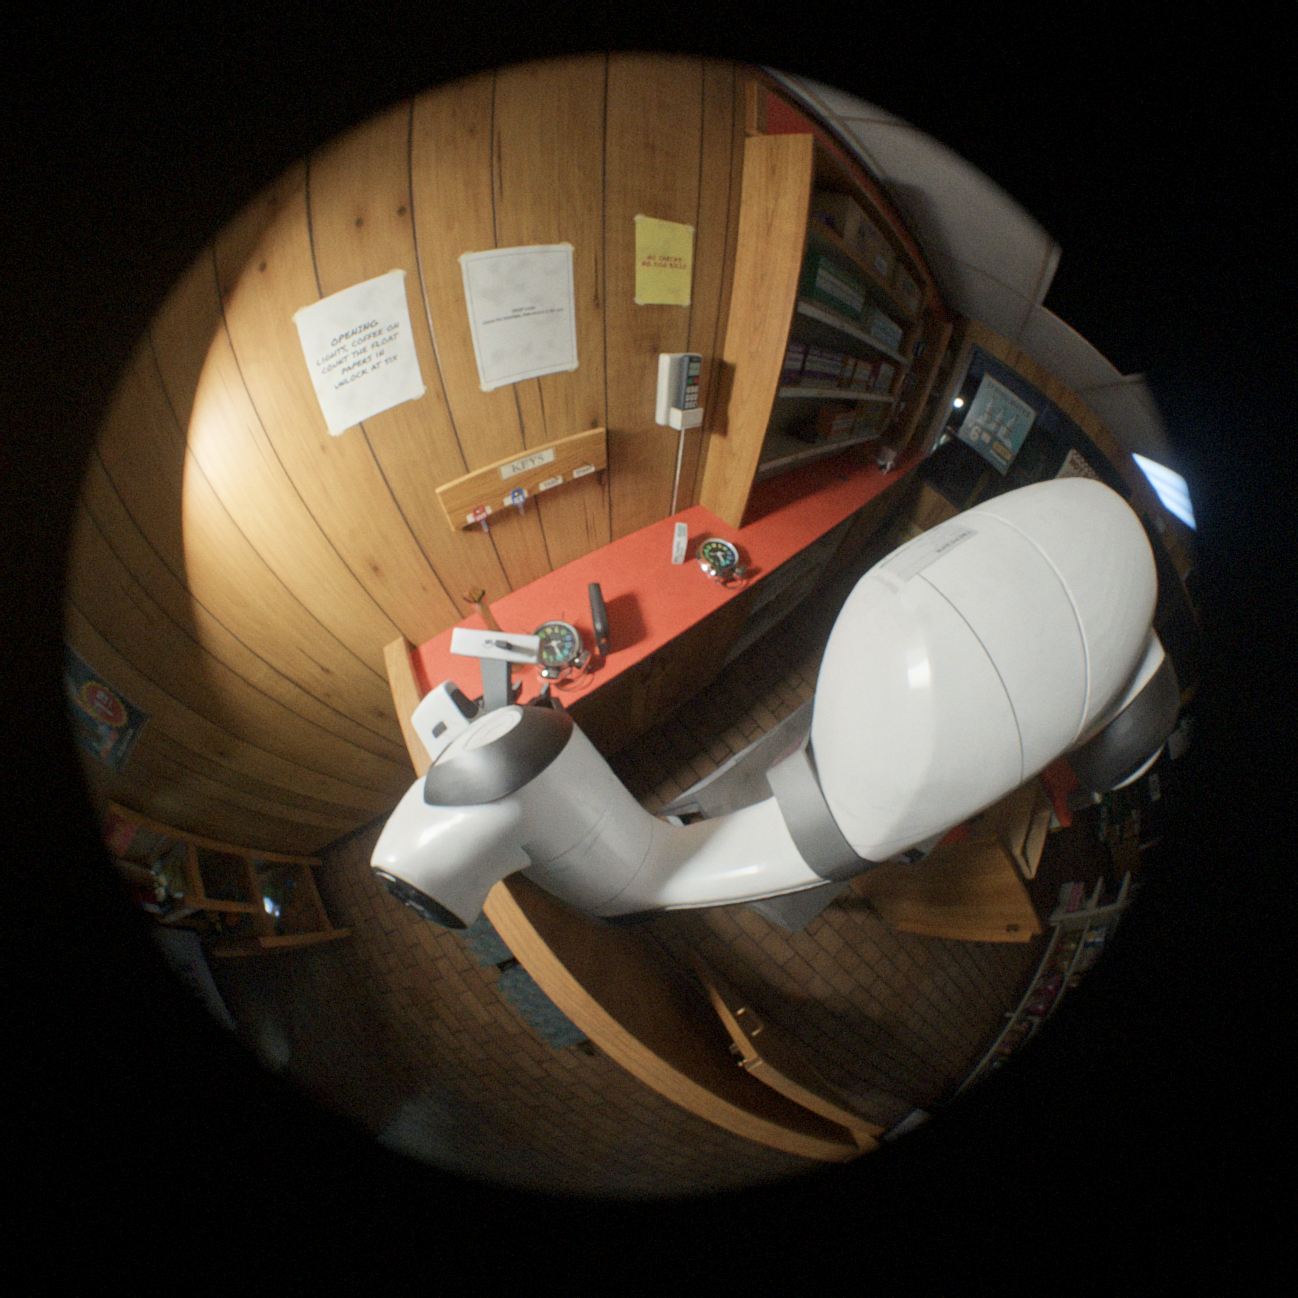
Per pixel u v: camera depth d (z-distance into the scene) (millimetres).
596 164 133
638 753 1419
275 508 274
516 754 148
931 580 67
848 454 1384
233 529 223
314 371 197
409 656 617
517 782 139
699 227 294
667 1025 338
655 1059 190
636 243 297
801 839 100
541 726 168
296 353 157
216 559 214
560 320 373
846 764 86
